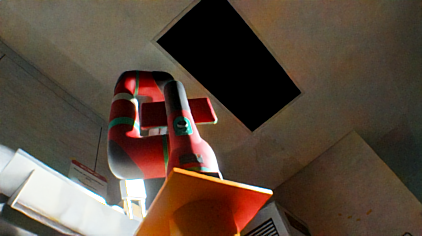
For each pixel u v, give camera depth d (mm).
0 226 475
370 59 2459
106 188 1732
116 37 1945
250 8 2027
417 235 1865
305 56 2313
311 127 2719
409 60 2563
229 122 2495
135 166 866
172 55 2082
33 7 1719
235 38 2109
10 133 1383
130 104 1055
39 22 1776
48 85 1929
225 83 2282
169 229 640
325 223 2446
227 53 2157
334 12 2162
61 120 1816
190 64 2144
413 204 2023
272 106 2485
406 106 2877
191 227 552
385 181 2303
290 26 2155
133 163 865
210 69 2197
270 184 3017
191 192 589
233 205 637
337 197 2526
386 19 2281
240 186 612
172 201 593
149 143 897
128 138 914
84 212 1256
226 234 540
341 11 2168
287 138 2726
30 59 1884
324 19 2177
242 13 2020
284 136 2705
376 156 2501
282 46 2228
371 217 2200
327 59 2368
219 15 2000
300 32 2196
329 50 2328
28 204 1173
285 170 2952
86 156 1790
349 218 2326
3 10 1678
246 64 2234
